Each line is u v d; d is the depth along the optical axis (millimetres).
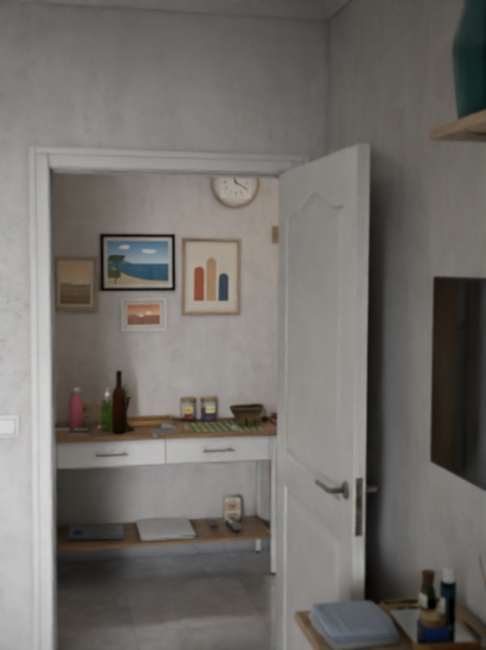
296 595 3158
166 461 4643
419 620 2037
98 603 4389
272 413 5147
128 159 3225
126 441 4594
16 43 3133
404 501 2665
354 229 2501
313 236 2906
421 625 2027
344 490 2582
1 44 3123
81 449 4549
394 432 2738
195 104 3274
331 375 2728
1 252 3167
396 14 2696
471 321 1791
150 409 5028
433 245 2442
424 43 2493
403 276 2655
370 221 2930
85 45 3181
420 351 2535
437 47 2409
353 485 2536
